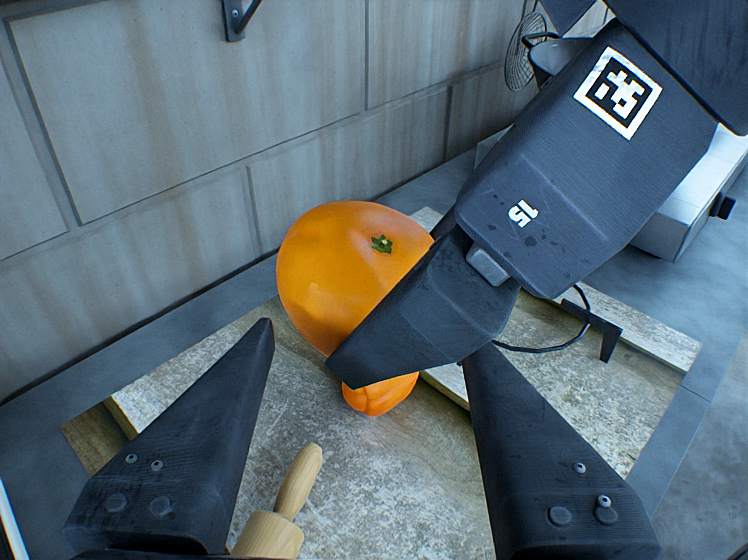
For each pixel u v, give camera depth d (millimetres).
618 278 716
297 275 173
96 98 500
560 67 900
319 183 802
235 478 120
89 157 522
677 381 568
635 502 102
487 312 107
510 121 1171
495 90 1061
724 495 1265
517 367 587
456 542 432
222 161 651
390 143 887
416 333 112
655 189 97
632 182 96
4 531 386
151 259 639
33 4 423
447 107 970
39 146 484
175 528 97
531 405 128
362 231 180
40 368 589
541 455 113
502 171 99
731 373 1589
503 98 1100
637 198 96
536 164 95
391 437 515
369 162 869
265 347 154
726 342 618
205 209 666
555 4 115
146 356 598
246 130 656
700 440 1398
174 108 569
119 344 612
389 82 813
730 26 90
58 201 523
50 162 499
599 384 567
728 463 1338
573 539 95
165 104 558
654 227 706
